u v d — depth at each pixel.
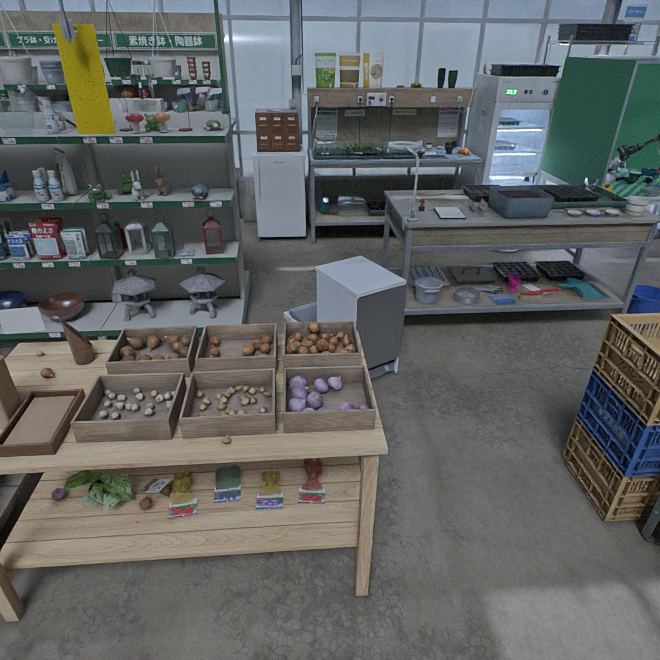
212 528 1.787
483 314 3.625
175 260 3.055
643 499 2.028
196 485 1.959
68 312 3.167
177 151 3.090
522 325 3.488
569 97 4.085
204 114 2.995
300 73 4.616
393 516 2.077
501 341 3.300
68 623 1.687
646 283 4.115
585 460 2.201
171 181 3.180
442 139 5.040
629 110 4.384
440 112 4.906
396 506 2.122
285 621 1.698
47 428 1.416
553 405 2.720
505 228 3.018
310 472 1.979
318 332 1.884
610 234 3.094
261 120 4.430
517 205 2.968
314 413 1.412
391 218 3.507
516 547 1.953
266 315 3.589
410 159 4.529
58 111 2.805
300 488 1.945
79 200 2.878
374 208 4.927
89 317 3.299
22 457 1.352
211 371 1.581
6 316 1.698
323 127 4.891
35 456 1.356
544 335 3.372
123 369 1.636
